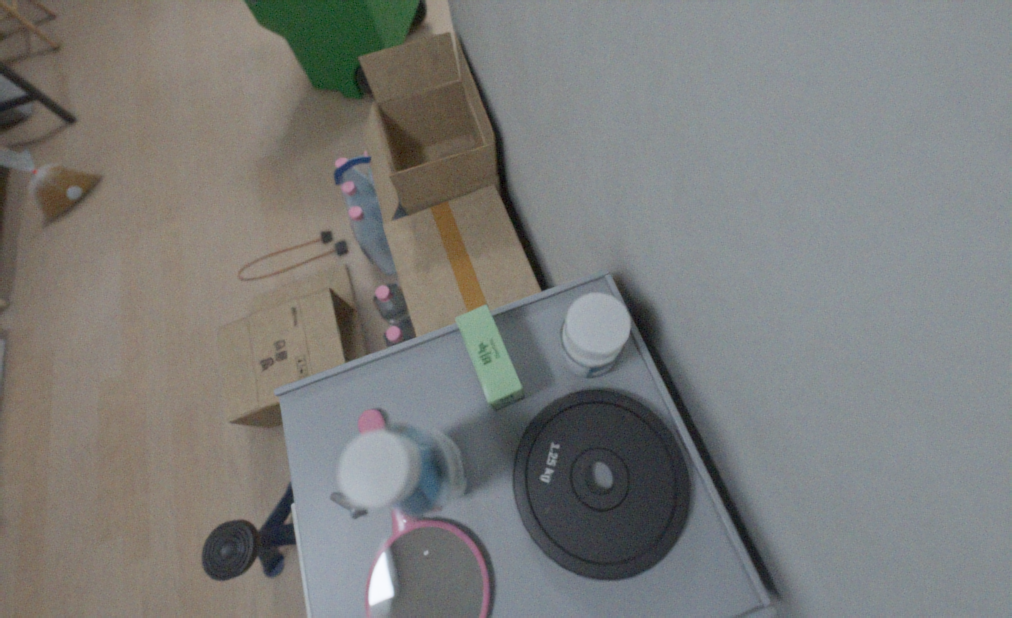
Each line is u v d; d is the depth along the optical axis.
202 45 1.900
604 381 0.442
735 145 0.243
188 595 1.134
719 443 0.401
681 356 0.417
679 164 0.305
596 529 0.380
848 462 0.243
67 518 1.225
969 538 0.186
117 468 1.265
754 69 0.212
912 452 0.199
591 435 0.408
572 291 0.480
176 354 1.381
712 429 0.405
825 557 0.297
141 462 1.267
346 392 0.457
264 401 1.095
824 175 0.194
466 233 1.020
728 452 0.389
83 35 1.981
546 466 0.401
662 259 0.384
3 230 1.610
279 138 1.676
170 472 1.250
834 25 0.167
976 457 0.171
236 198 1.587
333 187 1.574
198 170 1.647
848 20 0.161
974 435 0.169
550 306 0.476
